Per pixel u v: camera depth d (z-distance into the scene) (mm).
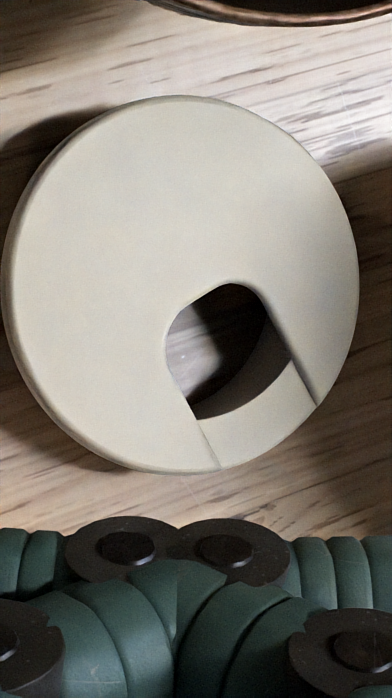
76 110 336
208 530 206
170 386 321
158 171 319
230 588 194
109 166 315
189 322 347
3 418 333
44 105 334
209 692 189
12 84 331
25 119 332
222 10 257
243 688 186
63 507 338
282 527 357
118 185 316
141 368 319
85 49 337
